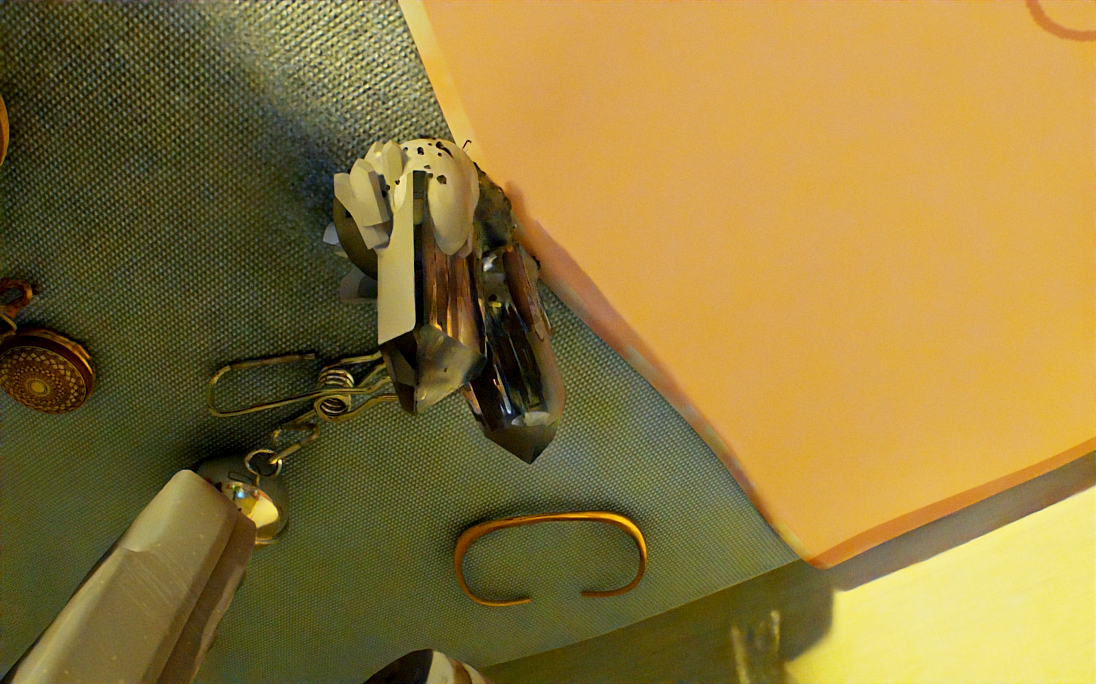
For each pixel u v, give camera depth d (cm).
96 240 21.6
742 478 28.9
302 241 22.0
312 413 25.8
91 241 21.6
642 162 21.0
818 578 36.1
